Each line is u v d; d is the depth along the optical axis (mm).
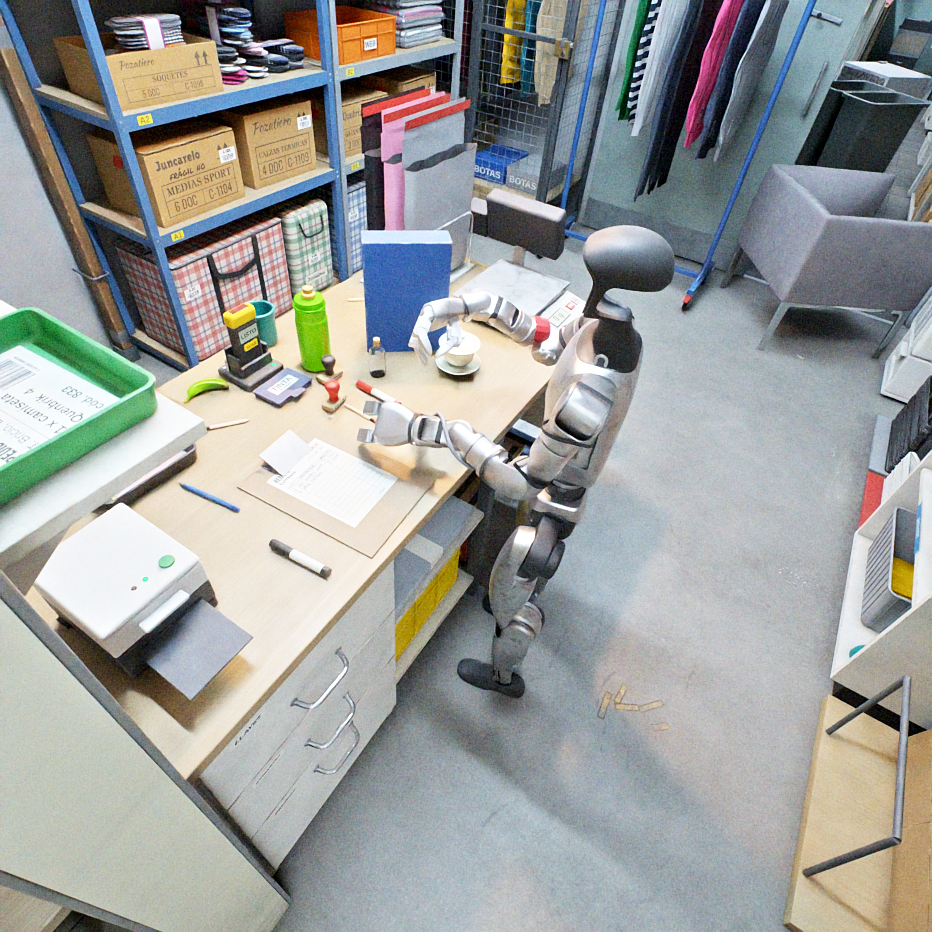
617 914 1332
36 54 1932
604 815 1473
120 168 2034
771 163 3225
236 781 902
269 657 881
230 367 1313
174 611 840
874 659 1582
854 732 1633
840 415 2734
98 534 848
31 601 914
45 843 498
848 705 1688
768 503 2292
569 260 3650
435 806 1457
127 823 593
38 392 520
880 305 2870
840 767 1563
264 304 1411
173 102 1946
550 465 945
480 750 1559
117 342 2535
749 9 2444
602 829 1450
